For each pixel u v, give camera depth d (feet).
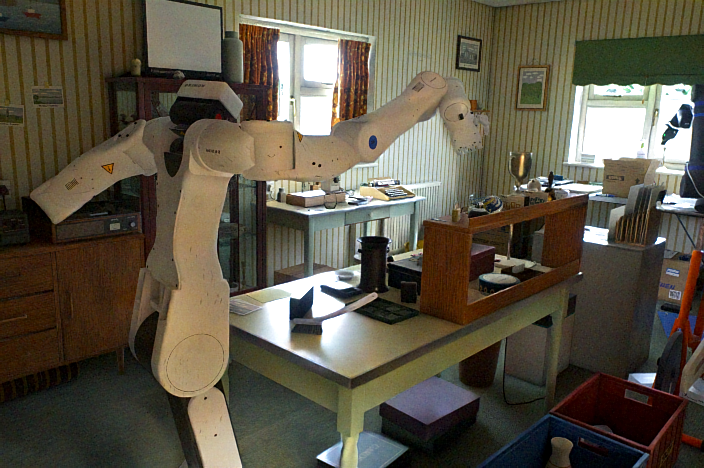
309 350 5.087
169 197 3.947
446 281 5.836
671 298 14.669
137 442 7.946
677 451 7.779
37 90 9.350
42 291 8.576
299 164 3.536
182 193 3.799
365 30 14.580
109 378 9.748
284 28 13.040
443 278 5.856
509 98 18.799
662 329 12.798
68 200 4.542
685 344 8.617
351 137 4.014
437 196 17.934
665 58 15.442
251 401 9.139
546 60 17.806
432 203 17.784
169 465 7.465
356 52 14.677
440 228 5.798
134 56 10.411
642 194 9.927
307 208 12.166
